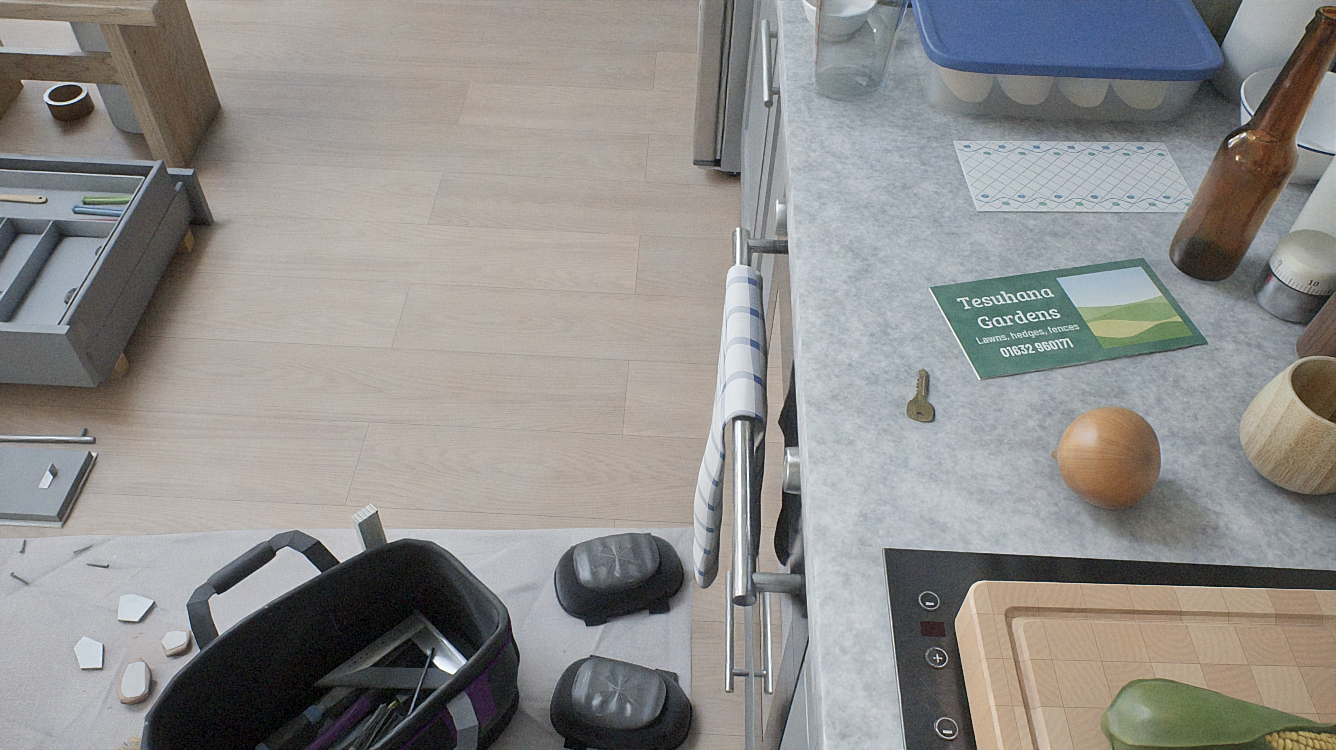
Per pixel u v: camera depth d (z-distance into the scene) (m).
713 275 2.269
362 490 1.868
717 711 1.619
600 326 2.156
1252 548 0.760
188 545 1.777
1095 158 1.063
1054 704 0.617
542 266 2.270
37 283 1.982
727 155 2.411
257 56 2.768
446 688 1.337
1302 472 0.759
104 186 2.149
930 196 1.016
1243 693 0.625
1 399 1.977
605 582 1.685
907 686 0.676
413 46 2.825
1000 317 0.905
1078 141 1.084
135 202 2.048
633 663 1.665
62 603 1.700
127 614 1.681
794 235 0.973
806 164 1.043
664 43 2.878
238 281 2.207
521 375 2.061
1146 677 0.630
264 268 2.236
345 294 2.193
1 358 1.839
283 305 2.165
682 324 2.168
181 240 2.233
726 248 2.329
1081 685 0.625
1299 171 1.019
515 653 1.517
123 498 1.840
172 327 2.114
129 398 1.989
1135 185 1.036
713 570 1.317
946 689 0.675
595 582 1.683
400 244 2.301
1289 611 0.663
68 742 1.552
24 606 1.694
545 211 2.391
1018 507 0.777
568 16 2.954
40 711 1.581
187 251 2.256
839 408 0.834
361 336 2.115
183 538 1.781
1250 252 0.977
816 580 0.730
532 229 2.349
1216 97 1.147
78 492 1.842
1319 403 0.812
